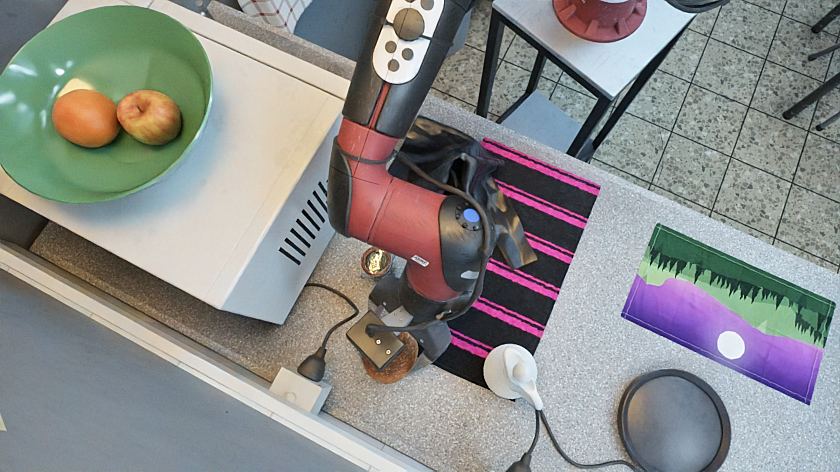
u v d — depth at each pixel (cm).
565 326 86.6
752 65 205.7
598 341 85.9
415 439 81.4
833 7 213.8
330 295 87.8
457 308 66.2
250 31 102.6
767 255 90.2
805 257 183.5
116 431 39.0
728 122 198.4
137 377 54.2
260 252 64.1
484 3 213.2
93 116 59.5
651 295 88.0
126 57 66.0
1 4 70.9
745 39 209.1
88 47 64.2
